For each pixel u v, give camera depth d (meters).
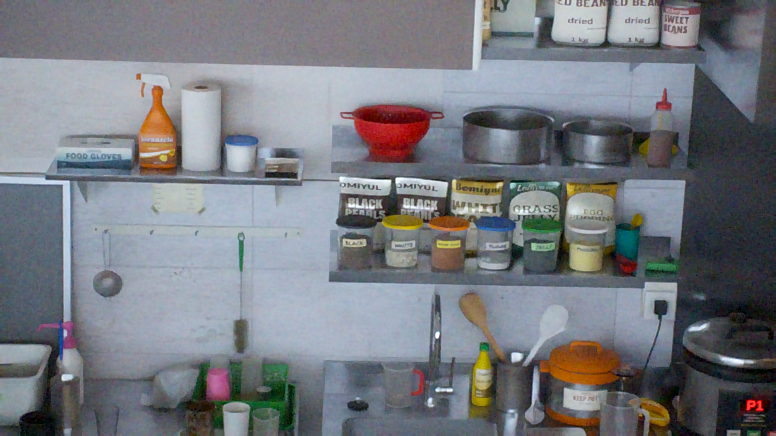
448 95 5.026
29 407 4.864
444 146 4.964
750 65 4.339
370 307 5.207
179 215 5.109
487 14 4.718
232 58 2.115
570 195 5.030
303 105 5.023
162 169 4.897
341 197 5.010
